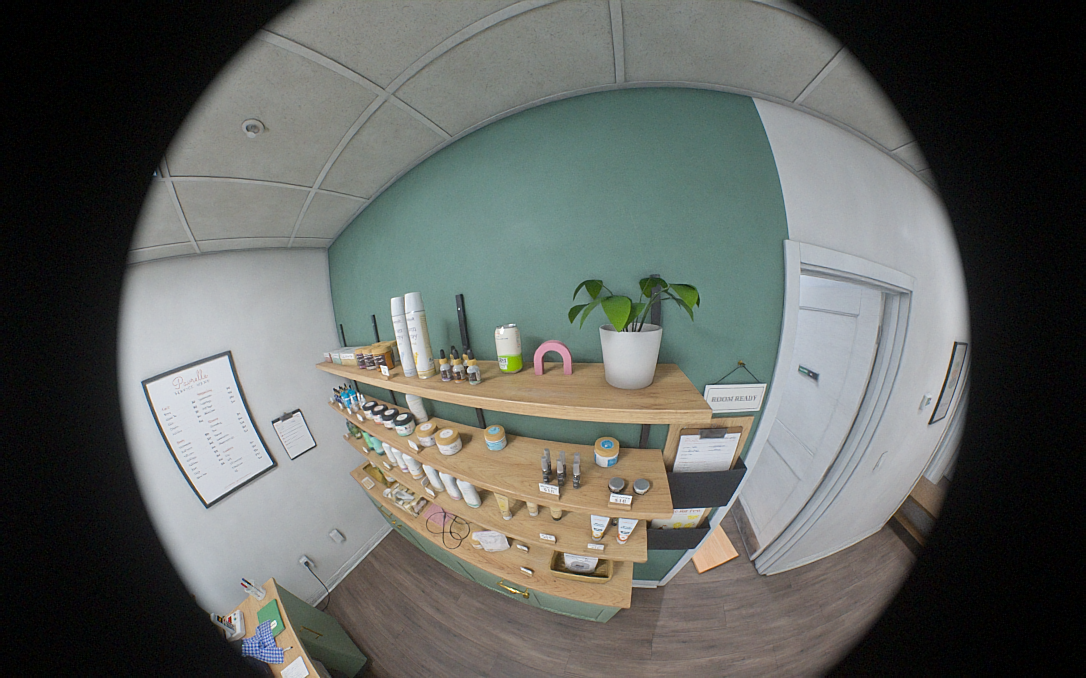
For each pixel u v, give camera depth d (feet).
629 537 1.631
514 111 1.321
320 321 3.230
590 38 0.494
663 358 1.644
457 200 1.838
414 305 1.578
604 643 1.651
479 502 2.212
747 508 3.142
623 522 1.536
